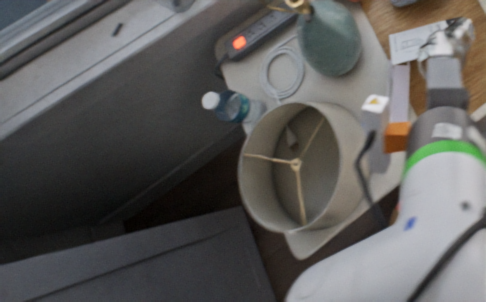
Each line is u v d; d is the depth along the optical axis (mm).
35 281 673
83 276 755
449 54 440
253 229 1511
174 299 937
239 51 889
